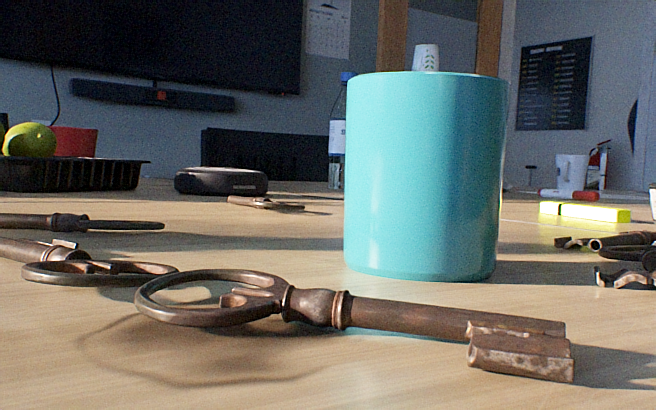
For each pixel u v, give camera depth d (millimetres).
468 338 207
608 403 169
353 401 158
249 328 217
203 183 905
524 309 272
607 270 394
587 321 258
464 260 324
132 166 962
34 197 751
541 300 293
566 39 6198
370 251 331
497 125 329
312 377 174
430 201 318
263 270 333
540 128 6402
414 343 211
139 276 252
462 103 317
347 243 348
